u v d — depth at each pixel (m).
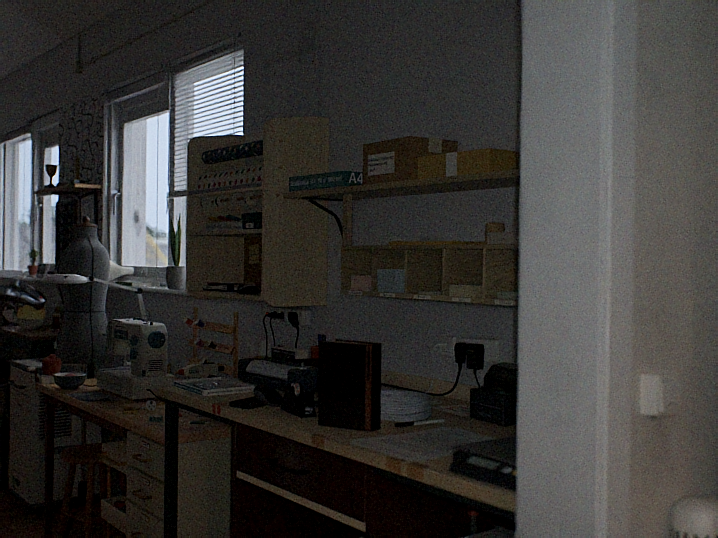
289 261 2.946
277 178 2.913
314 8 3.123
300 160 2.968
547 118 1.317
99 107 4.926
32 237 6.038
